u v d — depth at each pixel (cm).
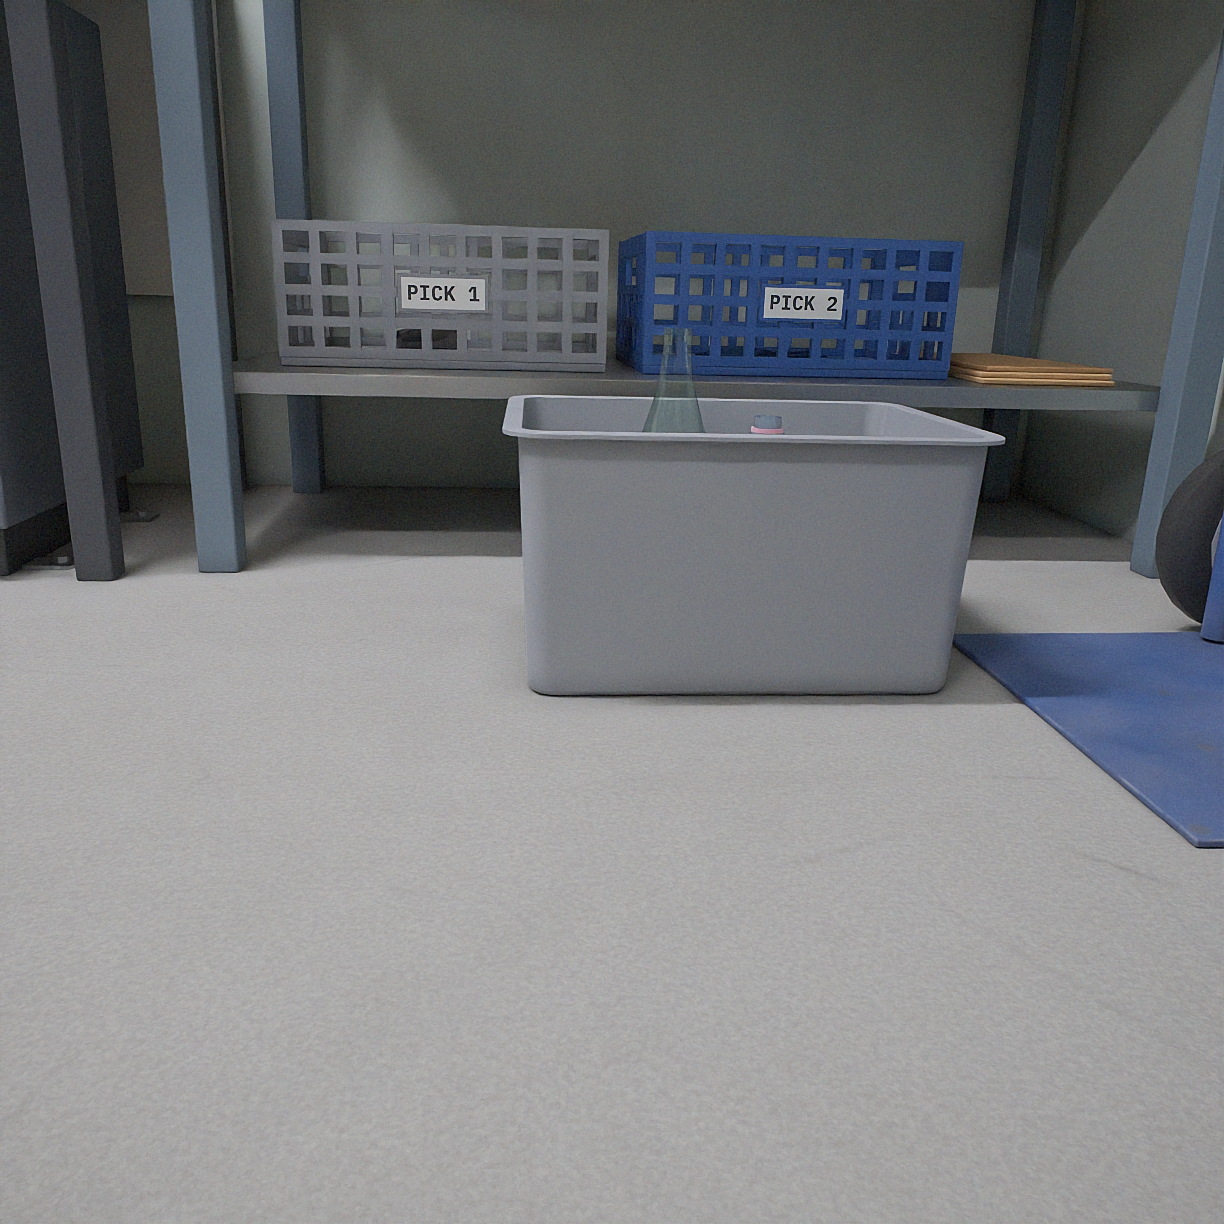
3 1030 46.3
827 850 63.3
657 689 86.4
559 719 81.7
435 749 75.7
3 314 111.1
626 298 145.8
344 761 73.4
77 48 128.9
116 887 57.4
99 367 111.7
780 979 51.2
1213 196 116.9
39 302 119.3
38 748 74.1
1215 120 116.6
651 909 56.8
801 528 82.8
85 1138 40.6
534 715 82.3
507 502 164.9
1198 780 72.6
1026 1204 38.8
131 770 71.2
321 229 123.4
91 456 111.6
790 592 84.5
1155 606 117.2
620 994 49.8
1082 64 163.0
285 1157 40.0
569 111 161.0
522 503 81.9
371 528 144.5
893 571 84.5
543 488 80.3
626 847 63.0
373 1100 42.9
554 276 167.9
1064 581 126.8
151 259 159.9
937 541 84.0
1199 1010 49.8
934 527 83.6
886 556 84.1
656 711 83.8
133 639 97.2
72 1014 47.4
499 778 71.5
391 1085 43.7
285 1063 44.8
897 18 160.7
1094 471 159.0
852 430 108.1
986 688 90.8
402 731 78.7
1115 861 63.0
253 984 49.8
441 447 174.4
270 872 59.3
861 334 132.0
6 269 111.7
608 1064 45.3
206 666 90.9
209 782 69.8
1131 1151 41.4
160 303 164.6
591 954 52.8
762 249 155.7
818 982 51.1
